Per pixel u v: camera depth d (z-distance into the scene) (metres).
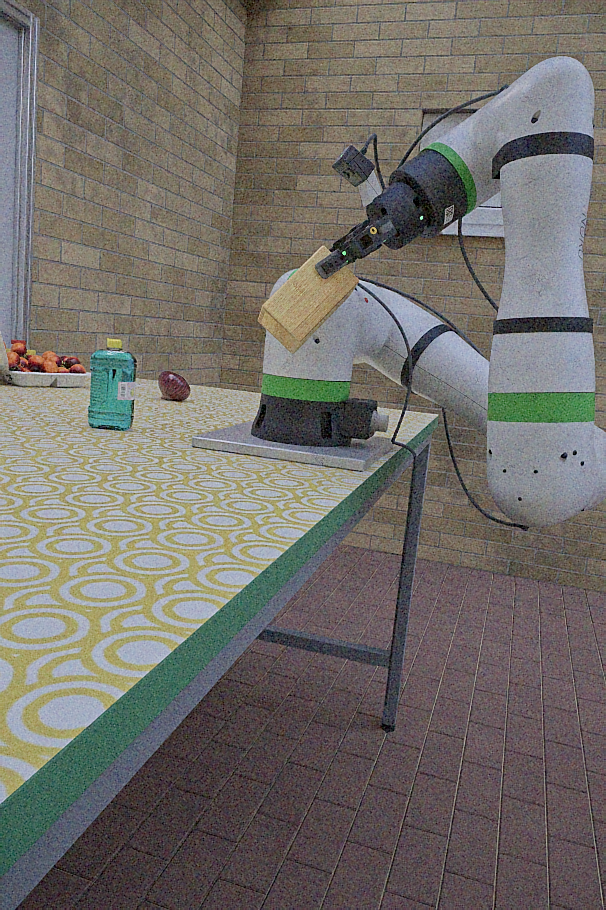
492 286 3.235
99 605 0.436
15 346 1.670
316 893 1.351
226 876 1.372
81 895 1.298
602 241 3.072
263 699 2.038
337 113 3.349
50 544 0.540
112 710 0.328
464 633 2.643
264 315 0.888
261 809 1.572
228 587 0.486
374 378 3.456
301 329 0.870
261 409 1.067
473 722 2.025
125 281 2.736
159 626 0.414
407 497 3.481
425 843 1.514
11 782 0.267
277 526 0.648
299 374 1.015
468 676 2.301
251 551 0.569
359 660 1.926
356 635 2.535
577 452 0.812
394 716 1.918
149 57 2.681
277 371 1.030
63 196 2.321
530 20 3.049
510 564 3.369
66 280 2.395
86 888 1.314
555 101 0.784
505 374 0.828
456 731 1.965
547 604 3.033
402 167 0.915
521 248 0.821
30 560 0.502
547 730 2.016
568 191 0.795
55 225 2.303
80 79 2.321
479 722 2.024
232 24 3.288
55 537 0.558
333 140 3.371
